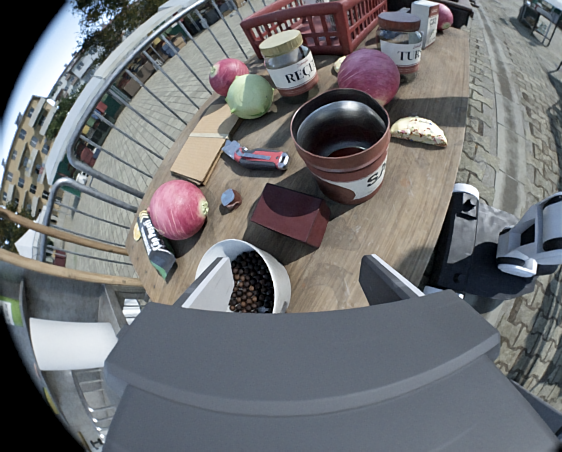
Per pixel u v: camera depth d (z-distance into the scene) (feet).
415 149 0.788
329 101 0.591
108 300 0.786
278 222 0.646
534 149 2.815
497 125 3.261
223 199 0.878
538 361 1.490
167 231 0.703
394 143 0.821
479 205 2.442
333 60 1.137
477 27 4.774
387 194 0.760
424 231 0.682
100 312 0.799
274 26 1.283
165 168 1.235
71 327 0.353
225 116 1.137
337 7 0.732
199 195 0.808
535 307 1.989
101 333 0.573
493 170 3.037
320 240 0.741
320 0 0.852
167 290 0.884
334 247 0.747
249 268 0.772
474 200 2.253
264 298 0.719
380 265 0.307
